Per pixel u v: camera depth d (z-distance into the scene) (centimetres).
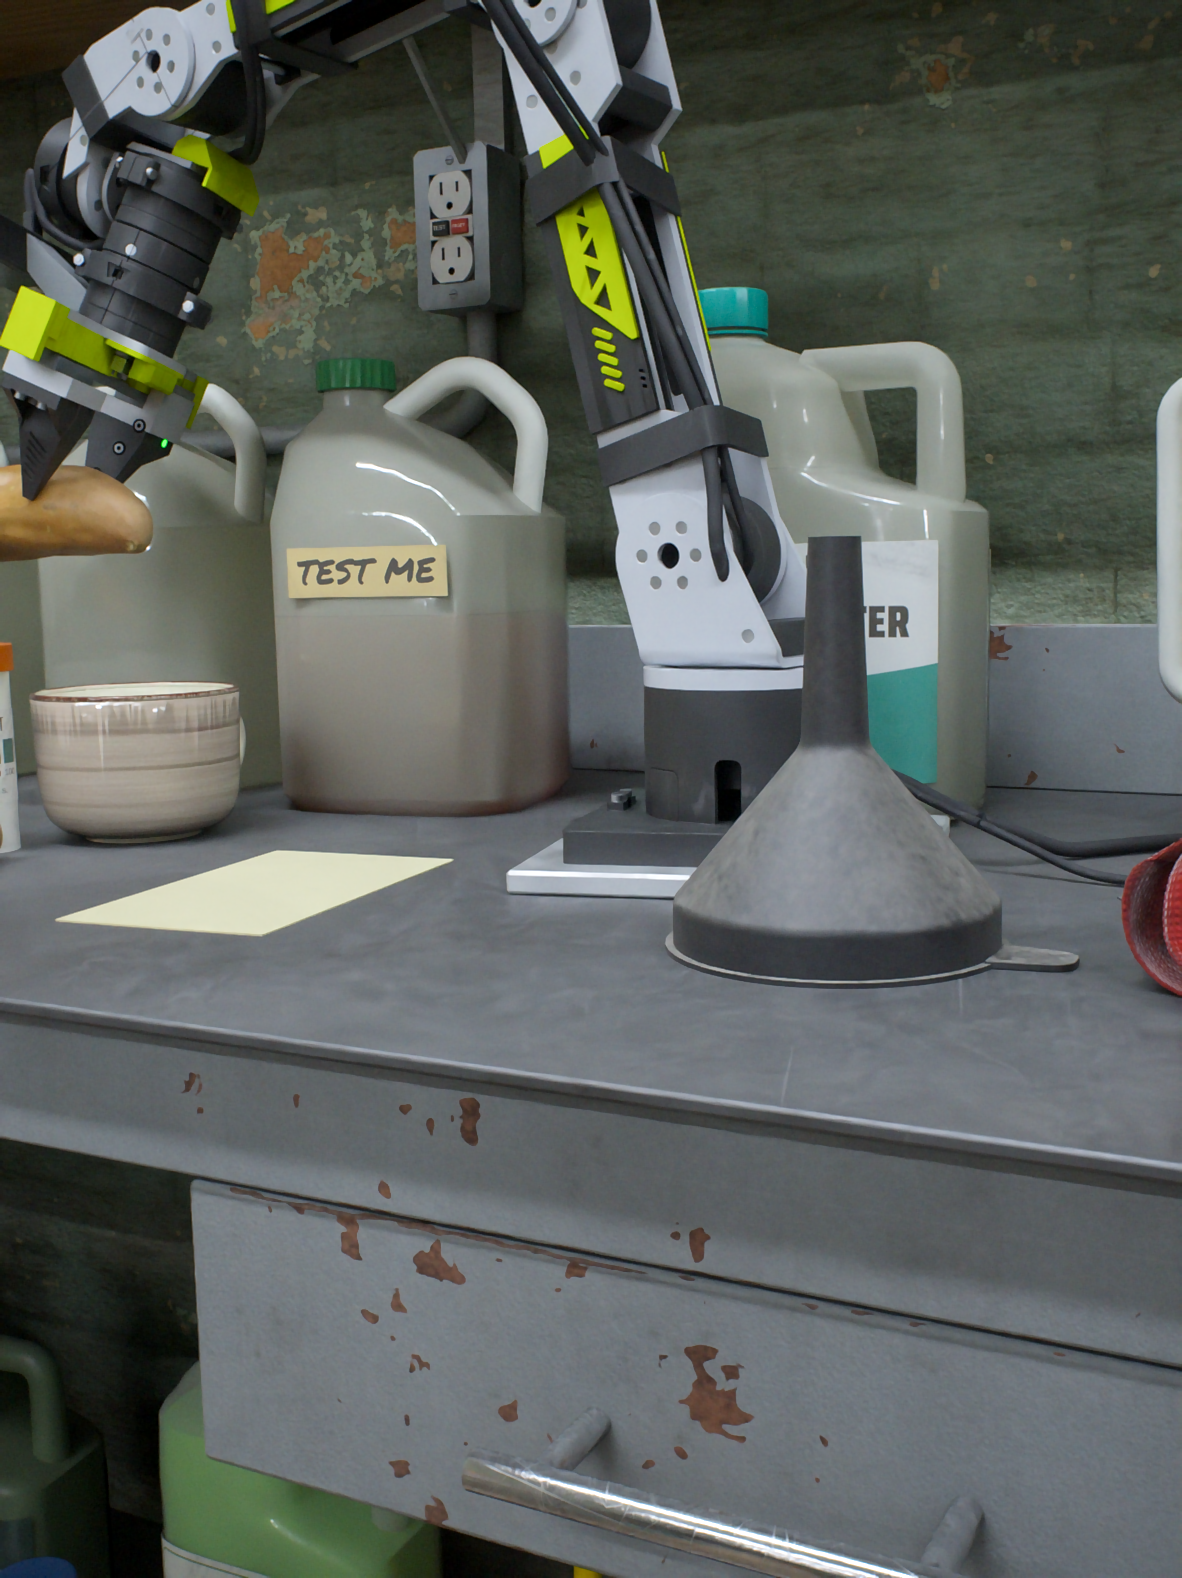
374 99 120.4
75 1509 120.0
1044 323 100.7
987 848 81.1
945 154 101.9
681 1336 47.2
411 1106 50.3
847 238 105.6
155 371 92.5
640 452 75.1
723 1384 46.8
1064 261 99.6
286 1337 54.1
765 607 79.7
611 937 63.6
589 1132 47.5
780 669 73.7
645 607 75.9
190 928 66.5
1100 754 98.7
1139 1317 40.8
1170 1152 39.7
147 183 89.8
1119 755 98.2
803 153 106.2
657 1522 43.2
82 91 91.2
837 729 59.2
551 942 63.0
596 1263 48.3
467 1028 51.6
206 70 87.0
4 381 88.3
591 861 73.1
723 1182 45.7
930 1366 43.8
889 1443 44.6
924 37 101.8
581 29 74.6
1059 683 99.2
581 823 75.1
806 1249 44.8
